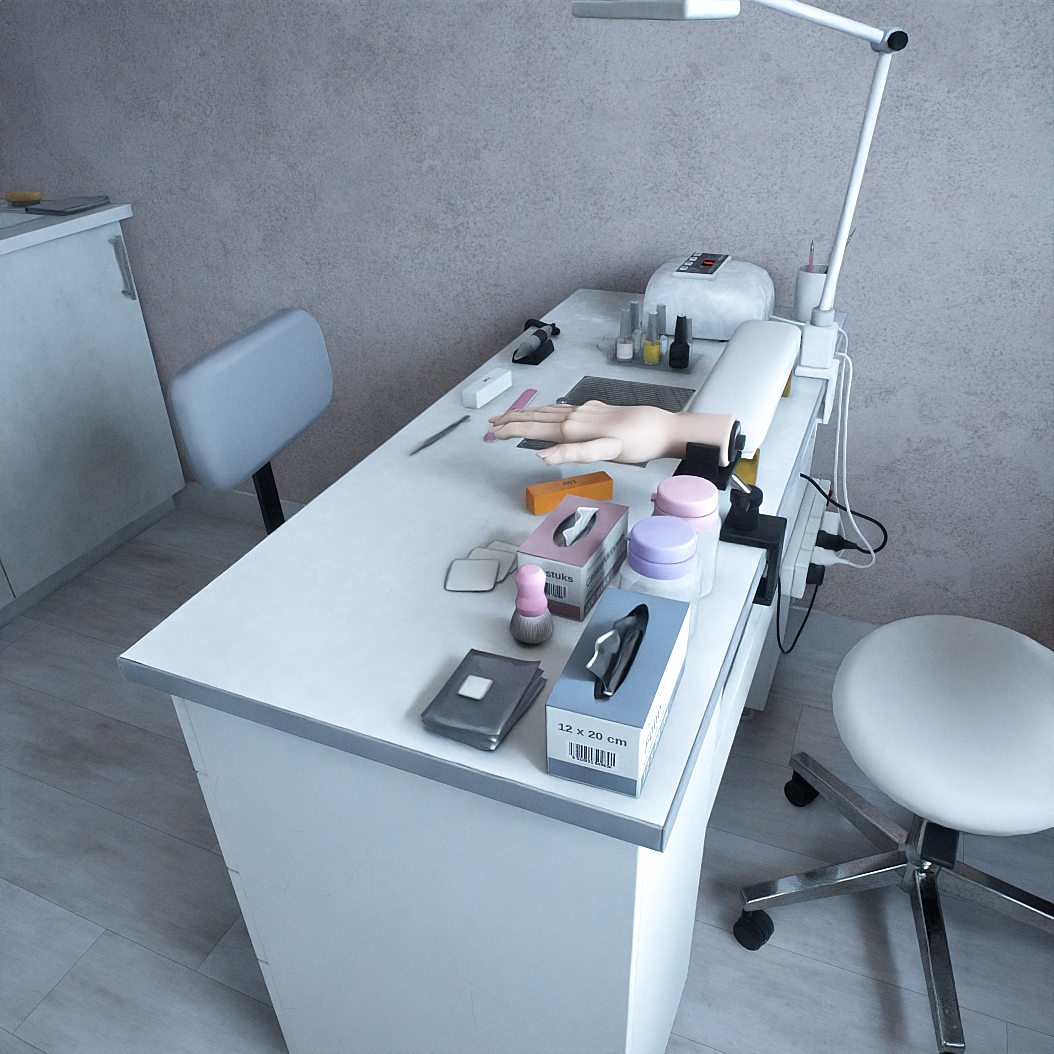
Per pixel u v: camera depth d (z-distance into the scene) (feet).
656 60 4.958
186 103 6.338
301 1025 3.550
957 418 5.261
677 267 4.828
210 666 2.513
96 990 4.338
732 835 5.043
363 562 2.956
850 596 6.146
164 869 4.961
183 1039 4.118
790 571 4.652
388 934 2.872
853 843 4.961
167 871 4.949
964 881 4.257
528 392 4.141
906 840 4.360
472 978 2.795
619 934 2.360
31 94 6.865
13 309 6.335
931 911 4.124
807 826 5.076
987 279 4.827
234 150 6.373
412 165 5.876
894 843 4.461
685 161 5.168
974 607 5.810
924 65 4.456
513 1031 2.862
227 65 6.054
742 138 4.981
